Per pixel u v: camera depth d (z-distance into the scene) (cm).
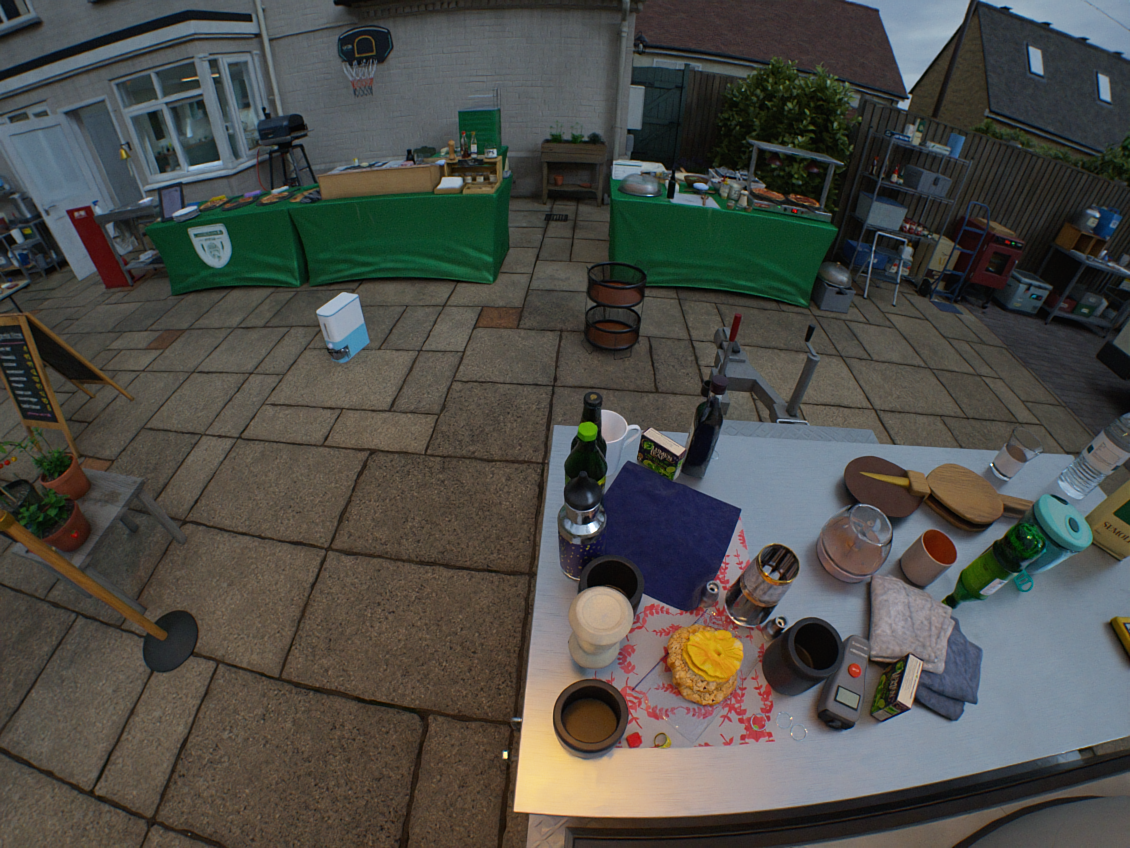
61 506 116.6
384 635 154.0
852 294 342.3
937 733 48.2
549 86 462.0
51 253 458.8
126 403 243.9
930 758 45.8
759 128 424.8
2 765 91.6
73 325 332.1
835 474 87.0
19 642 123.5
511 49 431.7
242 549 174.3
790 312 348.5
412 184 316.2
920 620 57.9
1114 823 25.6
